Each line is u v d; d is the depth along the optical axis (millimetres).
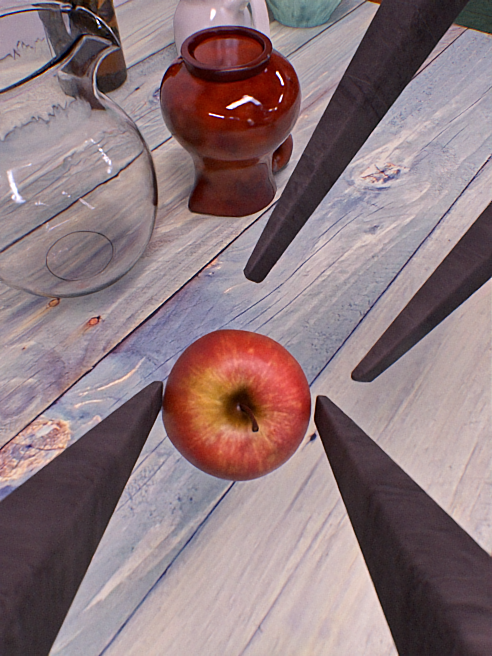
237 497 361
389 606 90
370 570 103
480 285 148
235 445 166
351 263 497
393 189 564
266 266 196
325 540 342
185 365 175
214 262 501
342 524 349
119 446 119
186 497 361
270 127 438
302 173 181
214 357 171
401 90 177
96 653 306
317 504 357
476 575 78
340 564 333
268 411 169
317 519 351
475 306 462
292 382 172
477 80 701
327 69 727
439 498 358
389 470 117
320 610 318
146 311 464
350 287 478
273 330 449
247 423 171
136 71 731
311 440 386
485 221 137
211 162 475
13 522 81
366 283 481
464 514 352
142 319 459
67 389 416
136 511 356
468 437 386
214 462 169
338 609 318
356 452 127
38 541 76
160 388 176
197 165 508
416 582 80
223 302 470
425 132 629
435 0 160
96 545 102
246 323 454
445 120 644
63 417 401
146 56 757
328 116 176
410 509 98
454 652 66
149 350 438
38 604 71
